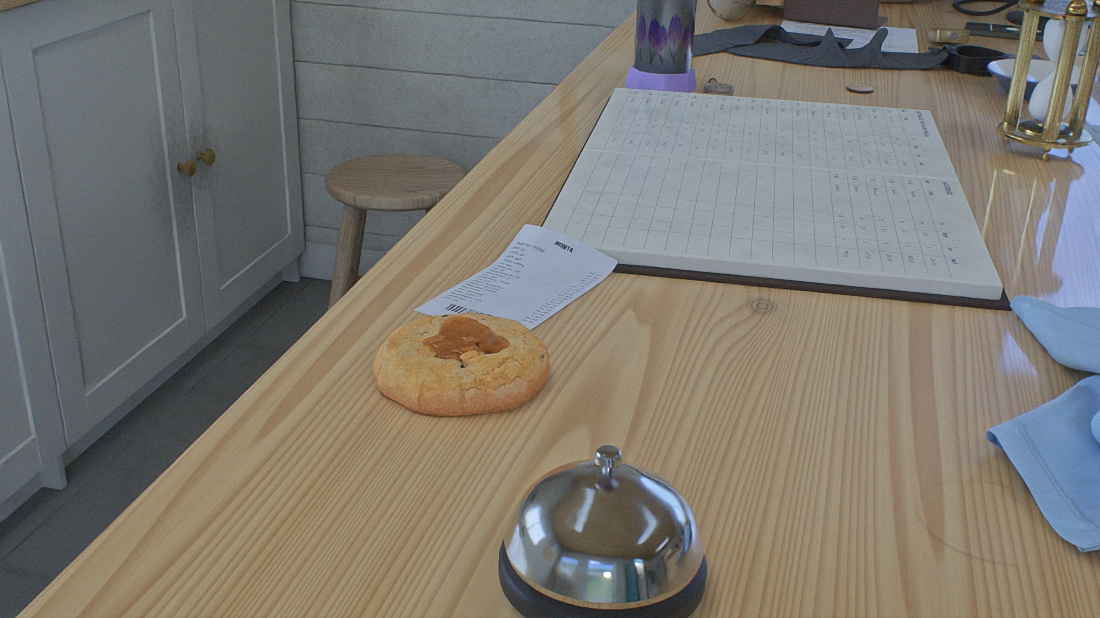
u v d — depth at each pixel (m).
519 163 0.981
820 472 0.565
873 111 1.106
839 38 1.448
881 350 0.685
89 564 0.487
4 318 1.924
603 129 1.028
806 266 0.760
